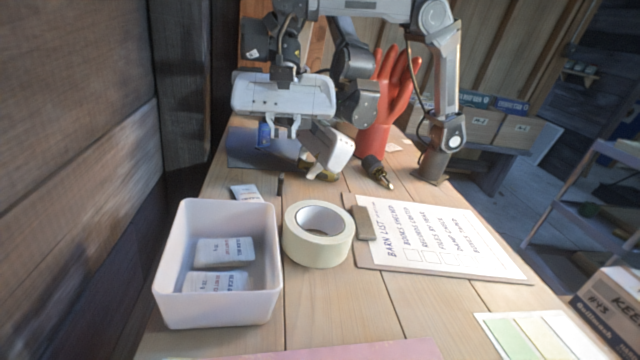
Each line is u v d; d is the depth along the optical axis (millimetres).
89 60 370
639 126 3949
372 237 522
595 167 4123
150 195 624
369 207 622
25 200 292
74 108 350
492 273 515
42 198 311
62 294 360
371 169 733
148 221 626
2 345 278
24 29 269
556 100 3511
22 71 271
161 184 687
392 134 1093
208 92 633
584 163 1423
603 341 1073
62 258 354
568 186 1489
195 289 356
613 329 1050
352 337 367
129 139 500
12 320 287
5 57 252
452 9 2195
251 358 307
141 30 510
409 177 800
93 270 426
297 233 436
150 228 642
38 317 322
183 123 631
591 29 3198
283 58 560
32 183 295
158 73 574
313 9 539
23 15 266
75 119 354
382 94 764
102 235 442
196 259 411
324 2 537
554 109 3526
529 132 2317
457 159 2553
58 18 310
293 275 433
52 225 331
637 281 1054
